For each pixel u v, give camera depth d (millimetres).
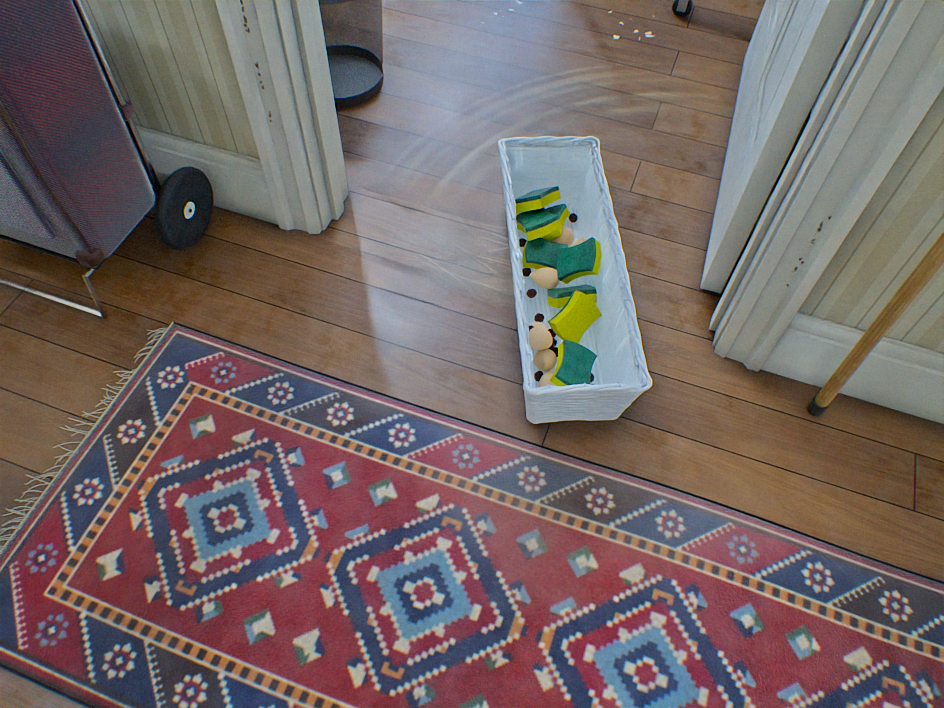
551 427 1309
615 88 1860
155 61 1333
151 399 1314
